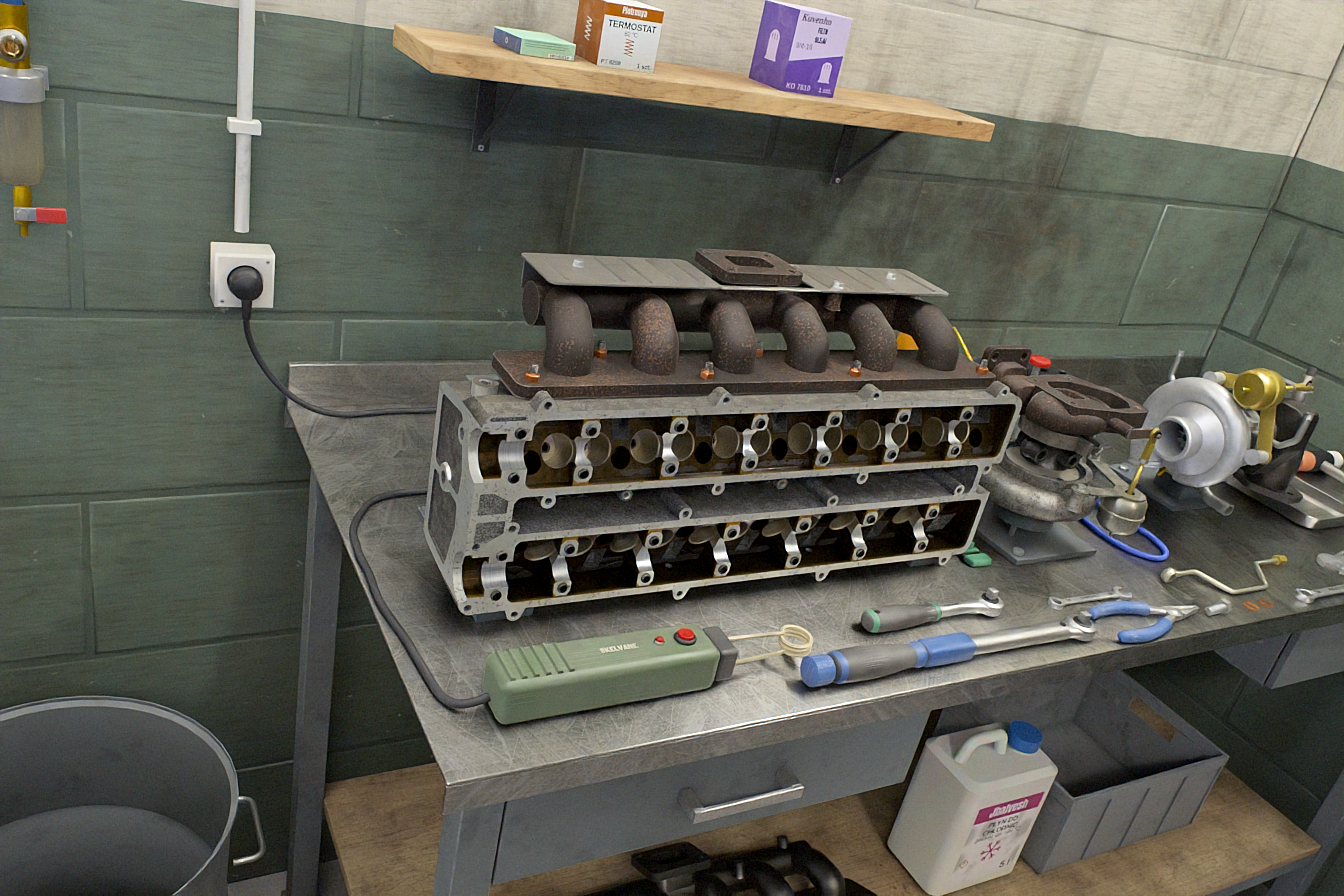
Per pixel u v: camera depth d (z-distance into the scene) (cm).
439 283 144.0
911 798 172.8
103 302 126.3
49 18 111.1
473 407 95.7
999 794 163.9
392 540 116.3
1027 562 139.4
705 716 100.1
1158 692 243.8
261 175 127.5
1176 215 204.0
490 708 95.5
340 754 174.7
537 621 108.3
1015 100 173.4
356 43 125.5
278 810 174.4
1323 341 208.4
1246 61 192.9
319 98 126.4
